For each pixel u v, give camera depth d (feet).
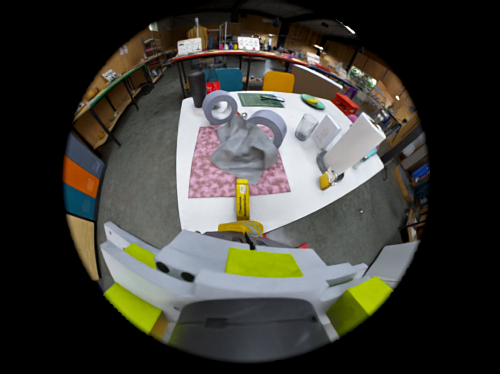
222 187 1.047
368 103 11.847
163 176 3.566
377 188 4.431
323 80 4.026
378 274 1.784
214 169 1.120
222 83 2.731
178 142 1.246
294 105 1.938
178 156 1.158
